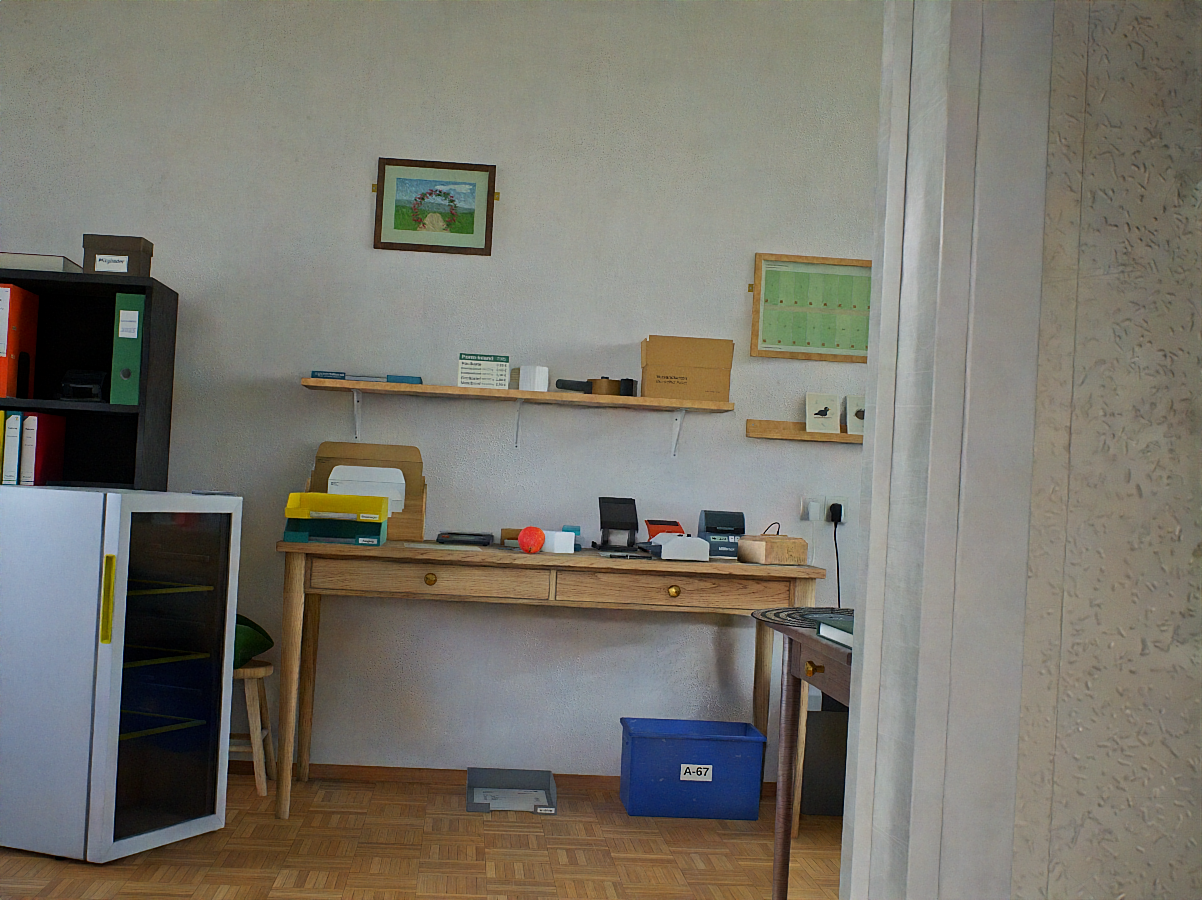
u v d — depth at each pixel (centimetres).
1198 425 99.5
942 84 98.3
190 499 391.5
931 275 98.6
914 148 104.0
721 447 504.9
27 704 375.4
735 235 506.0
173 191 492.6
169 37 493.0
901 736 99.5
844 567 507.6
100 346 488.8
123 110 491.7
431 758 496.9
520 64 501.3
